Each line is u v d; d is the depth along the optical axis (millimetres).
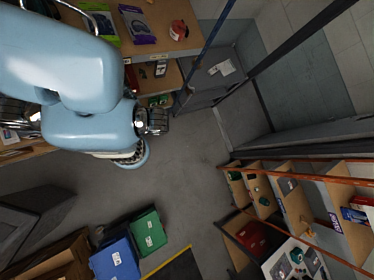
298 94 2085
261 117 2652
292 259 1285
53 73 192
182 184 1954
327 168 963
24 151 1254
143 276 1644
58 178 1500
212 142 2211
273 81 2341
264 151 1637
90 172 1605
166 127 462
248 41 1349
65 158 1544
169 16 678
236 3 1009
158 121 441
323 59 1718
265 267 1190
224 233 1750
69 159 1555
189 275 1816
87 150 390
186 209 1925
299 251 1280
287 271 1251
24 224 871
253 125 2555
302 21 959
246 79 1455
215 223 1999
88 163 1611
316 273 1381
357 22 1408
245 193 2055
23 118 339
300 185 1359
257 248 1759
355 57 1496
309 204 1376
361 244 939
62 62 187
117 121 357
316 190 1269
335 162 997
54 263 1120
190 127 2116
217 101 2023
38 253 1289
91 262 1056
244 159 1968
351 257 902
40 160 1470
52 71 190
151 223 1433
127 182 1722
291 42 1045
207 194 2062
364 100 1544
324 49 1681
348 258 921
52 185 1457
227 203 2155
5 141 988
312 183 1279
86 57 190
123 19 587
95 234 1543
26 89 198
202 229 1964
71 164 1555
